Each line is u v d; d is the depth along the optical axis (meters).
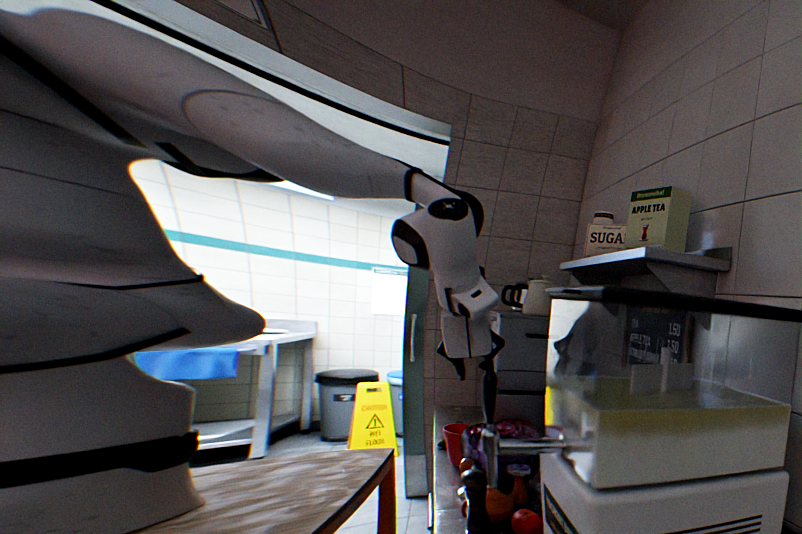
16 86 0.569
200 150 0.637
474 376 1.654
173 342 0.668
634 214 1.005
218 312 0.694
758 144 0.912
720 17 1.078
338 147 0.599
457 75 1.417
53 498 0.632
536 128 1.654
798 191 0.818
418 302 2.243
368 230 3.188
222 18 1.179
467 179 1.510
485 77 1.474
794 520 0.787
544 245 1.786
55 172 0.615
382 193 0.657
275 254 2.938
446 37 1.389
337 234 3.082
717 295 1.000
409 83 1.341
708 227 1.041
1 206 0.599
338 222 3.079
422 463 2.334
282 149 0.572
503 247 1.669
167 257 0.658
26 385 0.605
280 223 2.938
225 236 2.849
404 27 1.331
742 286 0.932
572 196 1.827
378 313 3.302
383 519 0.954
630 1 1.567
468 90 1.446
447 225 0.561
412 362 2.255
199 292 0.681
